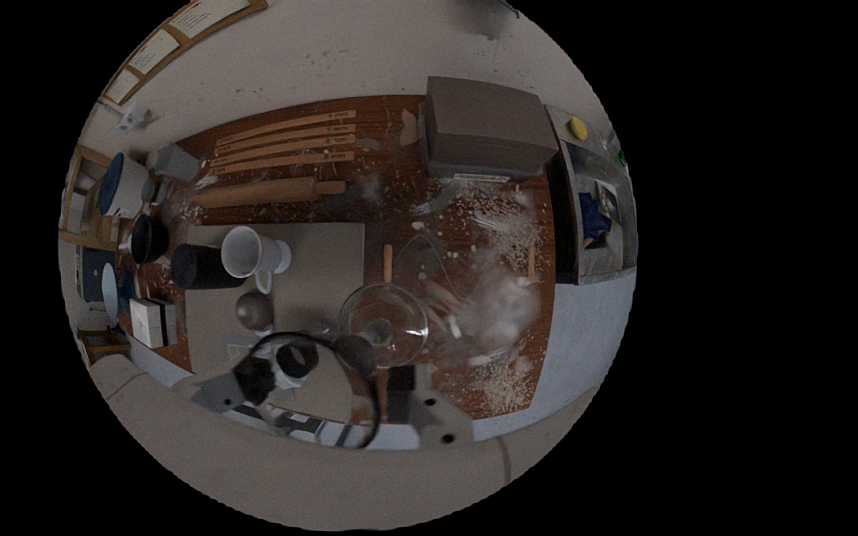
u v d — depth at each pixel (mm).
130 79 251
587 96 220
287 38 327
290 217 519
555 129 362
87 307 1360
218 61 353
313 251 468
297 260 472
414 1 219
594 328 874
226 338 487
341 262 454
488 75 371
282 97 527
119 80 213
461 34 275
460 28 259
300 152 533
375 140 499
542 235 401
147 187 569
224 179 574
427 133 420
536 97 271
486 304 416
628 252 327
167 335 522
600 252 434
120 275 675
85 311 1296
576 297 969
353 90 506
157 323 492
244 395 85
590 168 412
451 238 445
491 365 395
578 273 328
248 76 429
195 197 546
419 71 415
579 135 326
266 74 432
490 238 428
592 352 837
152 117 481
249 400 85
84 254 1040
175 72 336
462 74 394
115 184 499
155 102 418
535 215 409
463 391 400
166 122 535
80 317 1139
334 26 303
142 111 412
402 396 68
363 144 504
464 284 430
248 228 364
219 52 326
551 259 390
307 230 475
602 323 847
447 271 440
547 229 399
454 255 441
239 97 504
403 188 475
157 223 549
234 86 456
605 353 752
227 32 272
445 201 455
